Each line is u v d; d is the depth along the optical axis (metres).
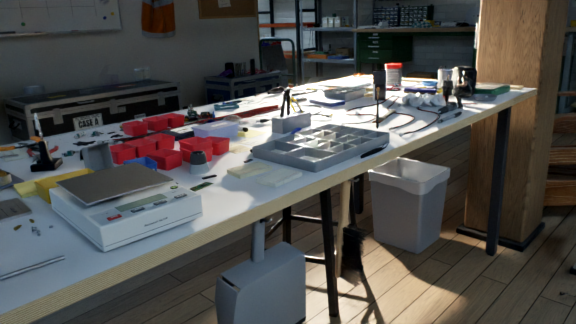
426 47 5.400
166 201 0.732
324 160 0.985
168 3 3.971
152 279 1.995
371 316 1.692
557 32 1.938
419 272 1.963
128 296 1.878
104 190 0.757
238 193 0.879
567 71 3.868
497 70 1.999
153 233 0.712
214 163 1.068
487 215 2.186
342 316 1.698
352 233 1.094
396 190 2.083
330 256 1.656
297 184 0.913
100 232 0.655
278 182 0.902
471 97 1.735
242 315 0.865
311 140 1.164
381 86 1.721
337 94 1.751
